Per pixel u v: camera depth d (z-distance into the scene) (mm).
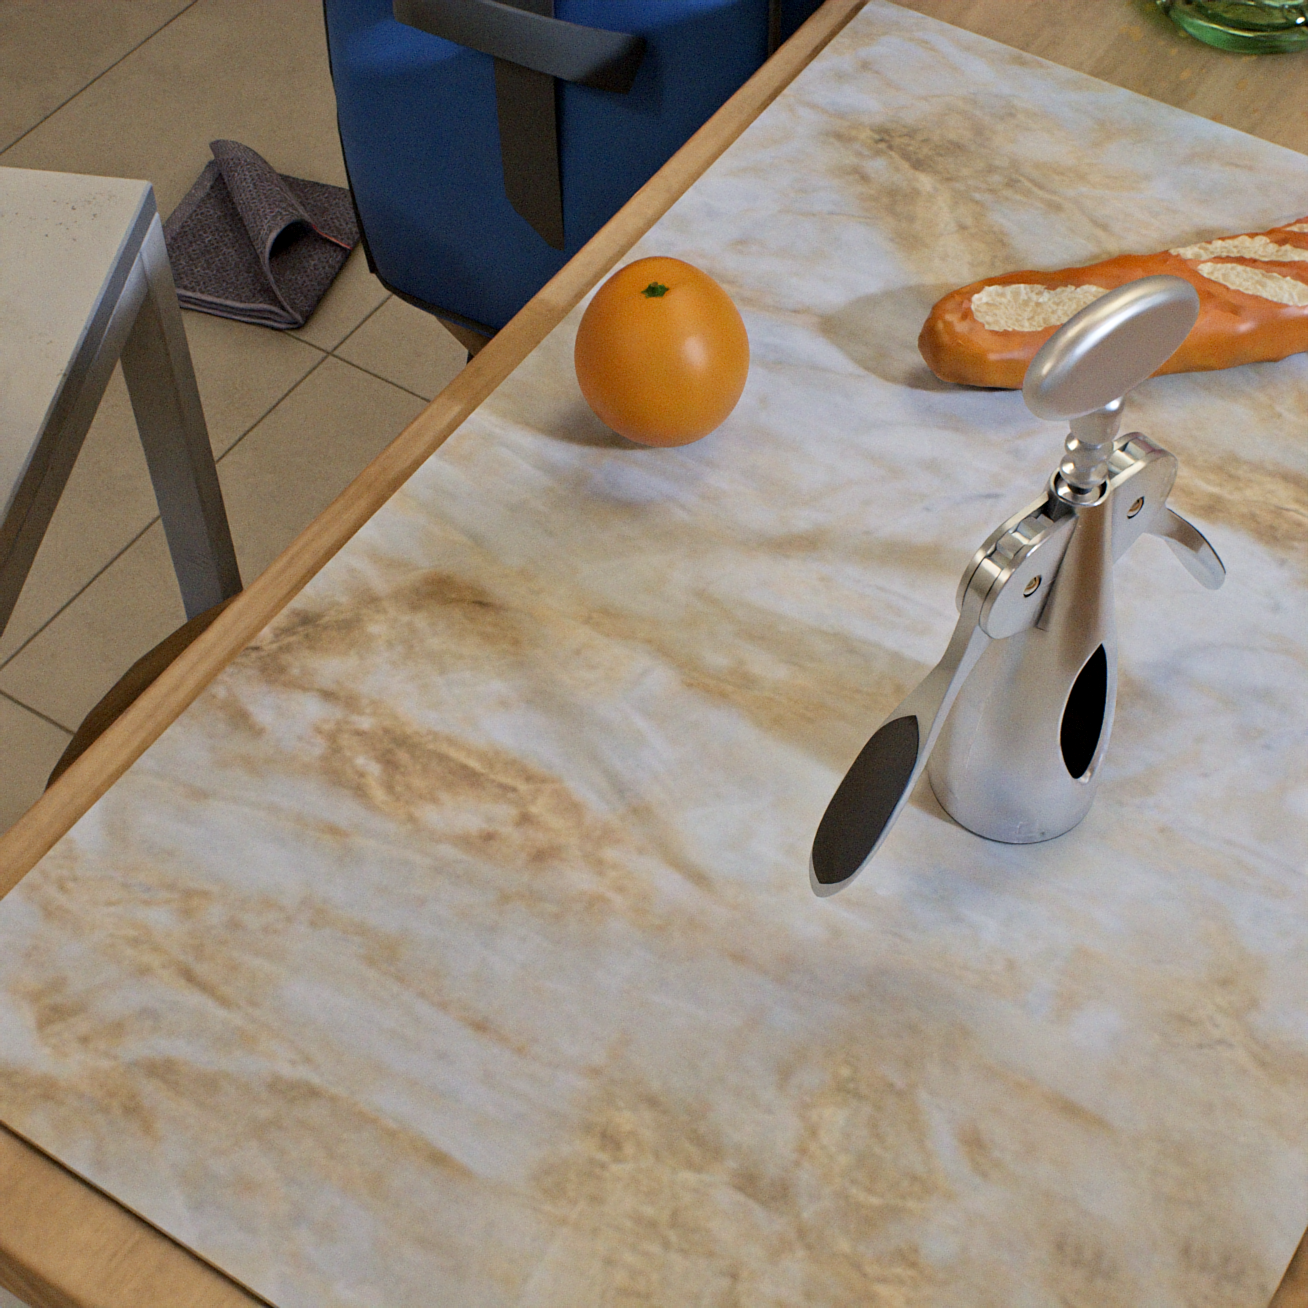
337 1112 485
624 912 517
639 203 681
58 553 1815
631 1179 475
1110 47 728
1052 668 482
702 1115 484
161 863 526
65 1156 479
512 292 980
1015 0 745
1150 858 526
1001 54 721
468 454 610
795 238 665
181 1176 476
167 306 933
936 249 661
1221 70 720
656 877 523
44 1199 477
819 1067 491
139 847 529
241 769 543
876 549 587
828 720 552
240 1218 470
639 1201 472
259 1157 479
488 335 1019
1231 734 548
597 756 545
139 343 938
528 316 649
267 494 1855
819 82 712
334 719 553
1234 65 722
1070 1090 488
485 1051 494
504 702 556
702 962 508
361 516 600
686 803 536
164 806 536
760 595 577
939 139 694
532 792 538
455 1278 461
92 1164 478
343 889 521
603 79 827
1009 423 616
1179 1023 498
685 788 539
